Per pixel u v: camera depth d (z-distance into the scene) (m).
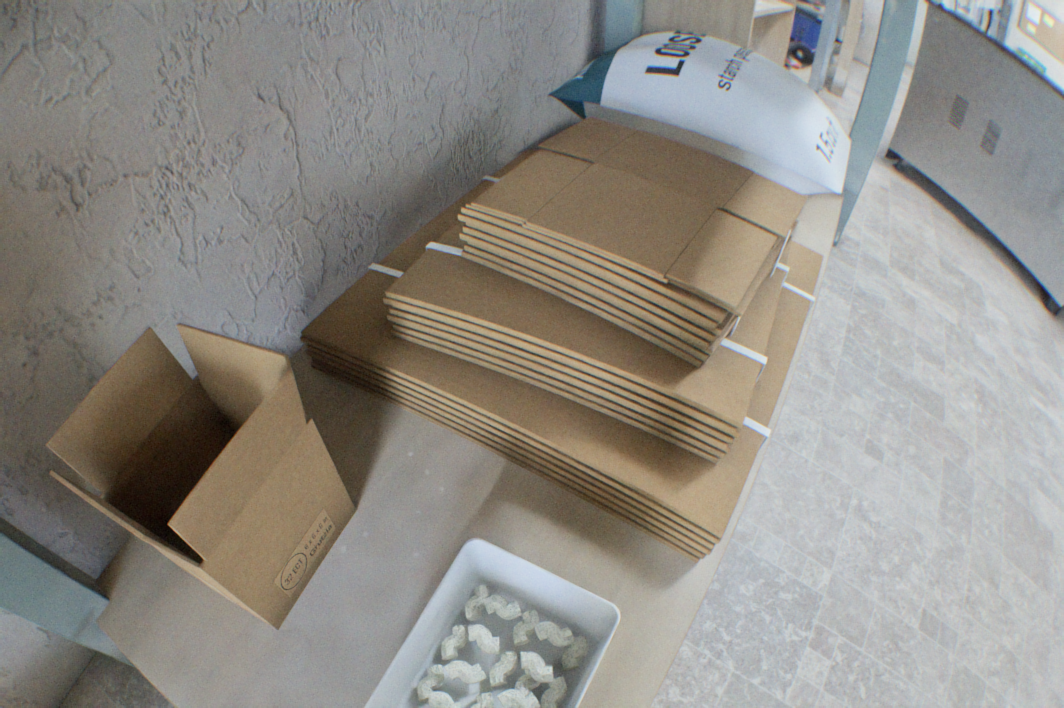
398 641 0.528
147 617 0.562
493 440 0.591
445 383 0.566
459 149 0.800
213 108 0.422
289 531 0.484
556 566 0.544
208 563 0.396
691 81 0.601
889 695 0.589
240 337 0.671
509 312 0.512
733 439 0.462
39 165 0.311
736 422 0.442
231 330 0.651
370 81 0.558
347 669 0.521
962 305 0.888
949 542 0.661
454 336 0.549
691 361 0.465
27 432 0.466
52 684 0.655
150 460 0.469
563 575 0.540
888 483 0.711
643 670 0.495
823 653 0.623
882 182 1.140
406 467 0.606
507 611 0.493
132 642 0.551
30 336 0.413
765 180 0.472
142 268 0.485
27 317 0.398
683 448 0.509
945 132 0.874
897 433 0.747
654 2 0.752
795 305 0.589
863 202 1.068
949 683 0.580
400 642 0.527
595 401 0.528
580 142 0.512
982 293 0.914
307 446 0.450
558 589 0.461
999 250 1.028
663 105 0.657
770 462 0.741
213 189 0.496
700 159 0.491
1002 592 0.617
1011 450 0.717
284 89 0.472
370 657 0.523
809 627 0.639
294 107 0.502
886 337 0.840
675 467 0.502
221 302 0.609
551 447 0.532
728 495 0.486
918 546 0.665
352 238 0.737
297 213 0.622
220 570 0.414
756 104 0.570
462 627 0.508
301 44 0.439
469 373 0.569
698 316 0.419
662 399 0.469
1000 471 0.702
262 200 0.563
